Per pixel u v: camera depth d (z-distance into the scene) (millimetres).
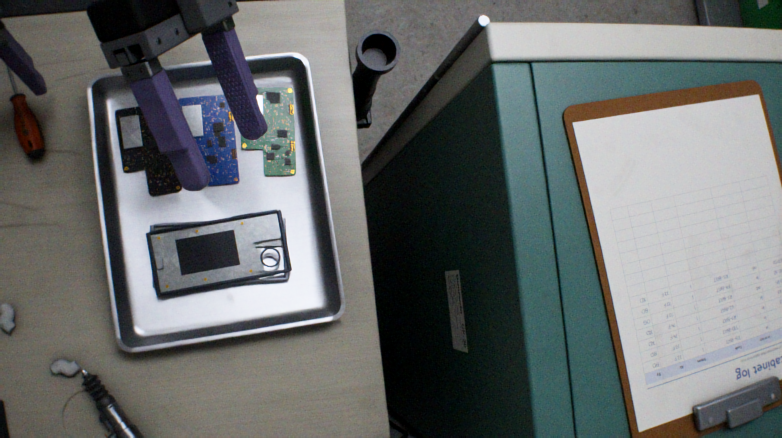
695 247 577
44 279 675
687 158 584
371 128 1701
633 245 563
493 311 605
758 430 579
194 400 699
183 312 704
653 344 558
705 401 562
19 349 662
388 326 1134
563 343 543
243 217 712
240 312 718
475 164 617
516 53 564
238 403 709
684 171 582
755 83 613
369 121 989
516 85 557
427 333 862
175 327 701
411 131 860
